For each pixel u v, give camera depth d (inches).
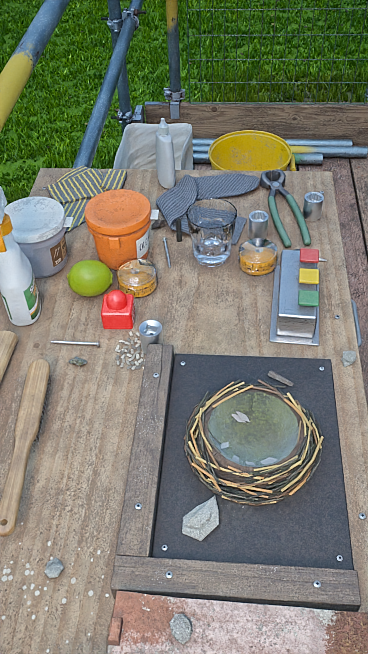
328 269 42.56
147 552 28.25
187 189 48.41
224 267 43.07
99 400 35.71
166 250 44.19
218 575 27.43
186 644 25.23
